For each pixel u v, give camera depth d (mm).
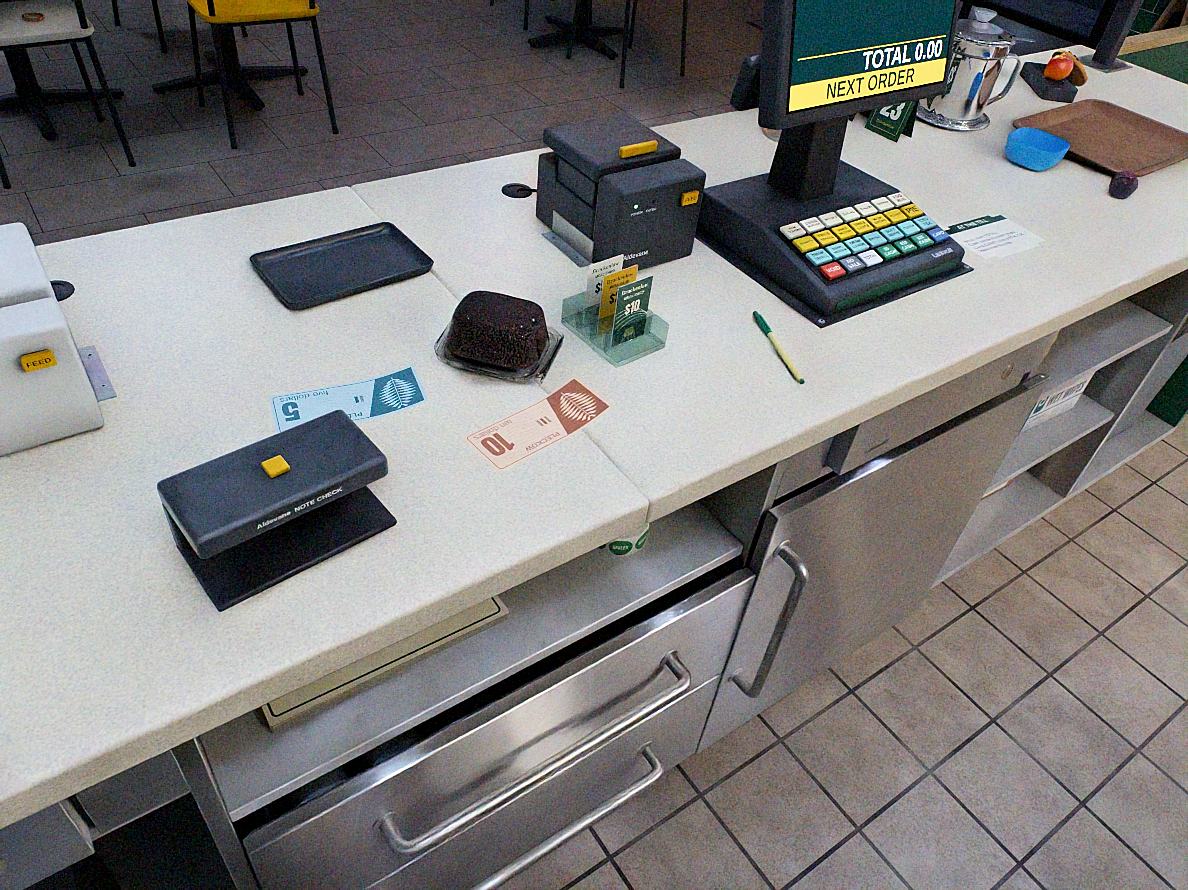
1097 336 1702
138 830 1323
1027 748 1734
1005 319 1194
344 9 4628
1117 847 1600
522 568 805
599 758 1248
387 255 1150
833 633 1554
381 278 1086
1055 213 1466
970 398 1247
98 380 915
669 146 1175
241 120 3500
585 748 1053
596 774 1280
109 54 3863
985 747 1727
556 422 940
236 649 697
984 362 1166
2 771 608
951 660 1875
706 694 1351
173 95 3612
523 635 1037
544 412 951
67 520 776
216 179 3121
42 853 671
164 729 650
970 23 1650
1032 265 1319
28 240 856
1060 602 2030
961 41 1615
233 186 3095
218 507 695
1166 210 1521
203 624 711
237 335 998
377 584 758
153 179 3075
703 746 1509
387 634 743
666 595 1333
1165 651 1953
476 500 844
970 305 1213
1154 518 2279
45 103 3385
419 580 766
